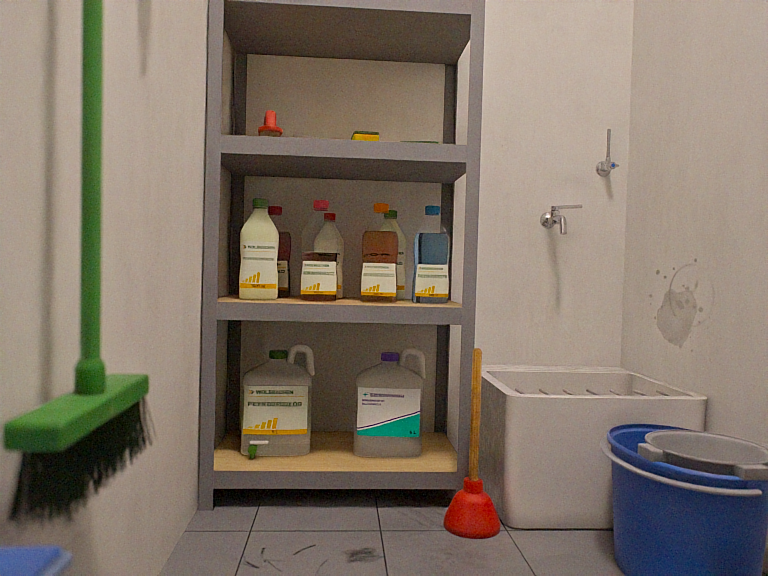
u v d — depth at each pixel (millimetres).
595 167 1947
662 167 1741
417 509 1557
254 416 1628
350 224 1899
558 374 1814
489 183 1926
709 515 1081
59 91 728
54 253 727
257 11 1547
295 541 1357
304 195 1888
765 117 1321
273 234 1594
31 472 589
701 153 1554
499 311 1938
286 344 1896
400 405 1643
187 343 1379
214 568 1226
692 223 1585
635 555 1201
